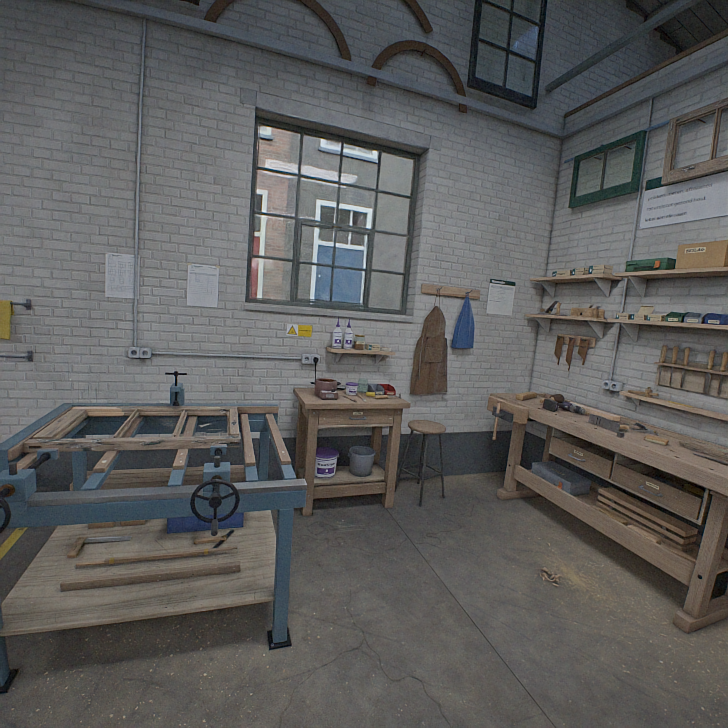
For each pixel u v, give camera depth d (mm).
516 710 1455
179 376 2791
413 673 1594
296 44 2684
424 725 1378
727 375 2274
